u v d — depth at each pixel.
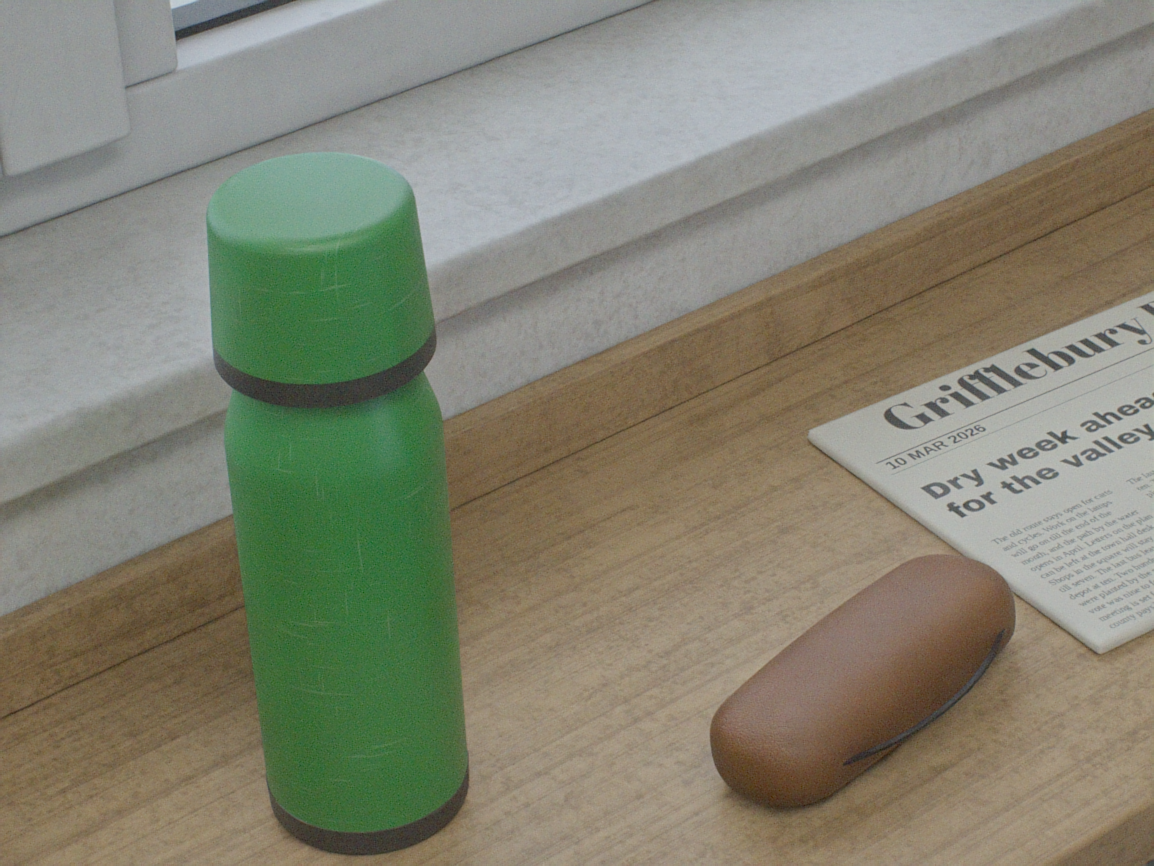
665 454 1.251
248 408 0.936
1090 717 1.085
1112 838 1.036
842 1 1.355
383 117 1.262
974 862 1.016
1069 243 1.404
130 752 1.084
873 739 1.039
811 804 1.046
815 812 1.042
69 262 1.156
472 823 1.042
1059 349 1.305
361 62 1.257
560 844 1.031
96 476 1.101
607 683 1.112
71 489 1.095
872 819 1.038
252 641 0.998
